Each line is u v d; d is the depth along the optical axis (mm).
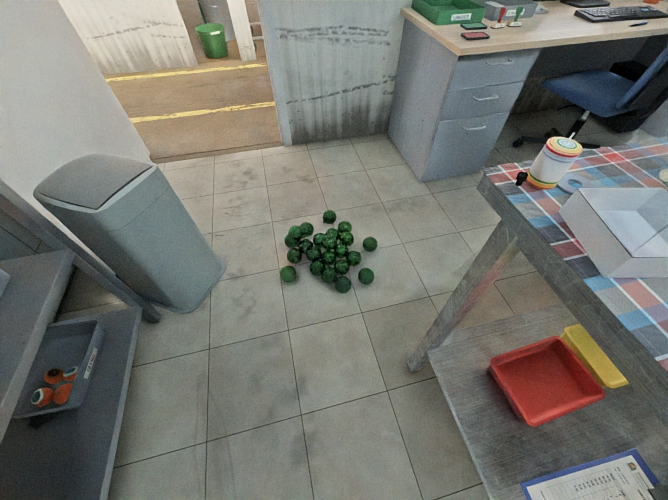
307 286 1334
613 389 802
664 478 681
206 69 2929
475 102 1434
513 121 2254
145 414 1014
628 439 729
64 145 1183
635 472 685
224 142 2091
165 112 2374
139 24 2627
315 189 1761
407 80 1702
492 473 689
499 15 1309
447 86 1349
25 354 636
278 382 1077
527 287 1325
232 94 2574
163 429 985
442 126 1497
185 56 2894
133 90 2634
